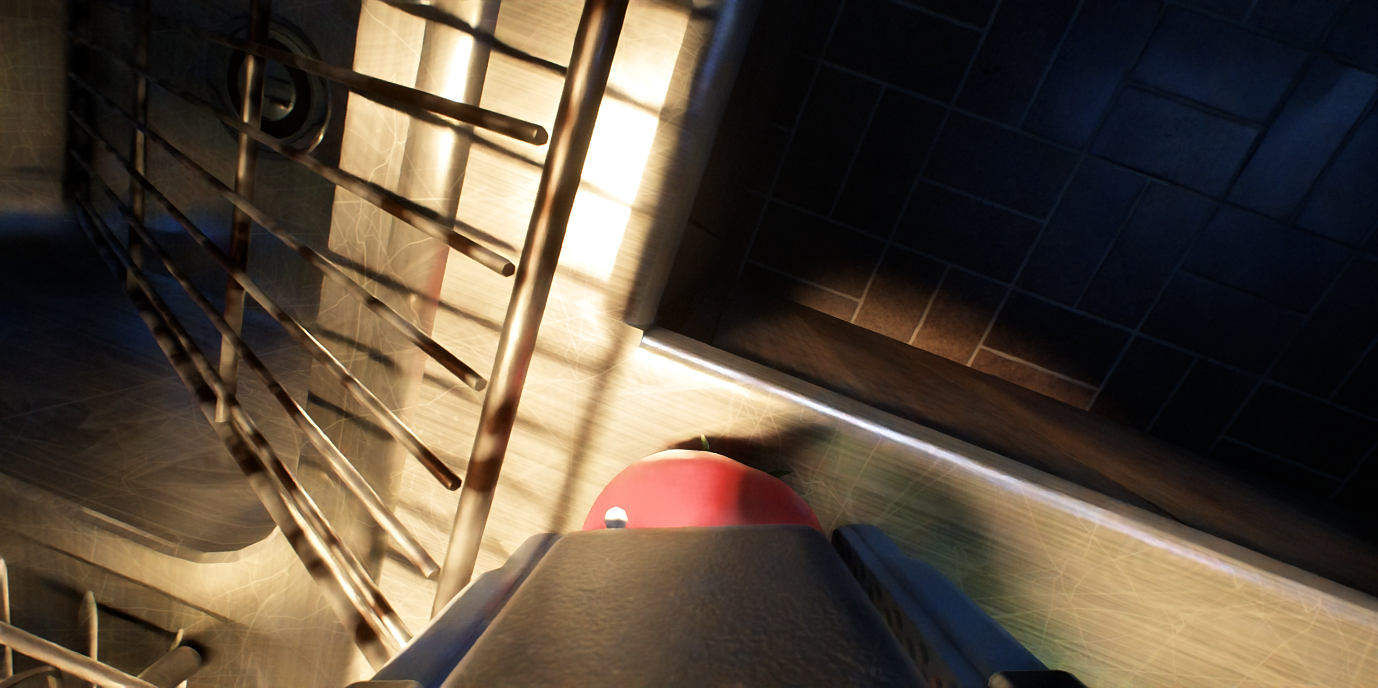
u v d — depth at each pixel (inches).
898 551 3.72
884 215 37.36
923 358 27.61
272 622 7.24
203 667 8.04
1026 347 38.39
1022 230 36.41
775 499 4.02
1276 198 33.92
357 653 7.18
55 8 11.79
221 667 7.98
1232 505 15.01
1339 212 33.65
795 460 5.67
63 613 8.15
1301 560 10.62
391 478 6.32
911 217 37.16
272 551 6.91
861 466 5.59
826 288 39.23
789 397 5.57
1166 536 5.46
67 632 8.25
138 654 8.16
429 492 6.43
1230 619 5.47
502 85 5.07
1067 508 5.43
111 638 8.15
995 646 2.44
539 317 3.67
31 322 10.60
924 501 5.59
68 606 8.09
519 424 6.01
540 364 5.78
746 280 39.88
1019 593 5.72
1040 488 5.51
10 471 7.44
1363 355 35.58
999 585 5.73
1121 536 5.41
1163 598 5.51
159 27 12.09
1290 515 17.90
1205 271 35.55
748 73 12.37
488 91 5.10
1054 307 37.43
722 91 5.13
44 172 12.63
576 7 4.80
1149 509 10.13
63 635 8.28
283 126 12.29
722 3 4.68
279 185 12.70
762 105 21.39
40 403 8.76
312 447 6.38
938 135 35.59
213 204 13.07
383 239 5.55
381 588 6.94
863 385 12.20
